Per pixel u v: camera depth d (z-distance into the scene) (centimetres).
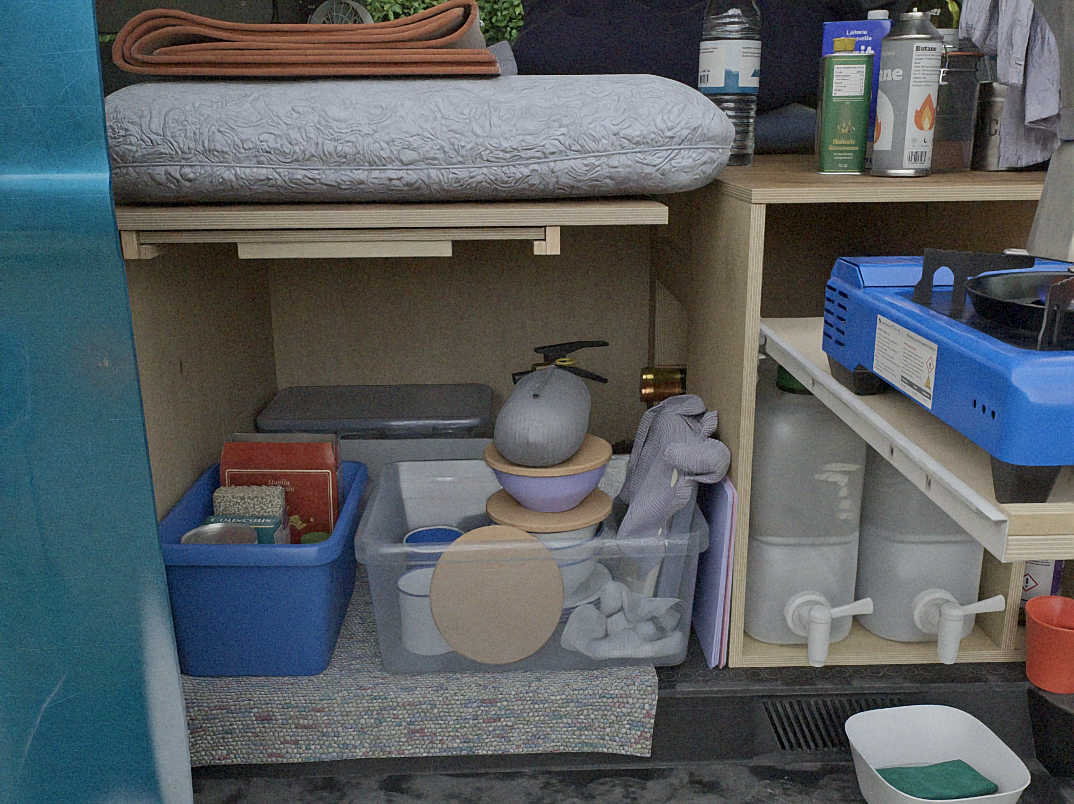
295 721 109.5
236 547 107.7
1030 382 55.9
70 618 78.9
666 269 159.3
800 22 185.4
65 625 79.1
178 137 103.9
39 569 77.6
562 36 177.9
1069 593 124.8
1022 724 113.2
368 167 106.1
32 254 71.1
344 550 122.3
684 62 179.2
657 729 112.1
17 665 80.7
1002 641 117.0
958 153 123.5
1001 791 102.6
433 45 109.2
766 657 116.6
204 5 241.3
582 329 179.2
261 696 110.7
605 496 127.0
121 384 74.1
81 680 80.6
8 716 82.0
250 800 107.1
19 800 84.4
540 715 110.3
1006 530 55.7
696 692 112.3
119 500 76.3
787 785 108.7
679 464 112.5
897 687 112.9
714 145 109.7
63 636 79.4
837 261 87.3
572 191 109.4
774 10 183.2
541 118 105.2
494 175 106.7
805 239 169.0
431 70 108.4
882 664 117.4
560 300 177.6
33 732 82.5
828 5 209.7
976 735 107.4
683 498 111.7
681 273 145.3
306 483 127.4
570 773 111.0
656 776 110.4
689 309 138.7
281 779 110.4
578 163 106.5
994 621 118.8
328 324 177.5
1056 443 56.3
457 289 176.5
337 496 128.1
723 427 117.5
